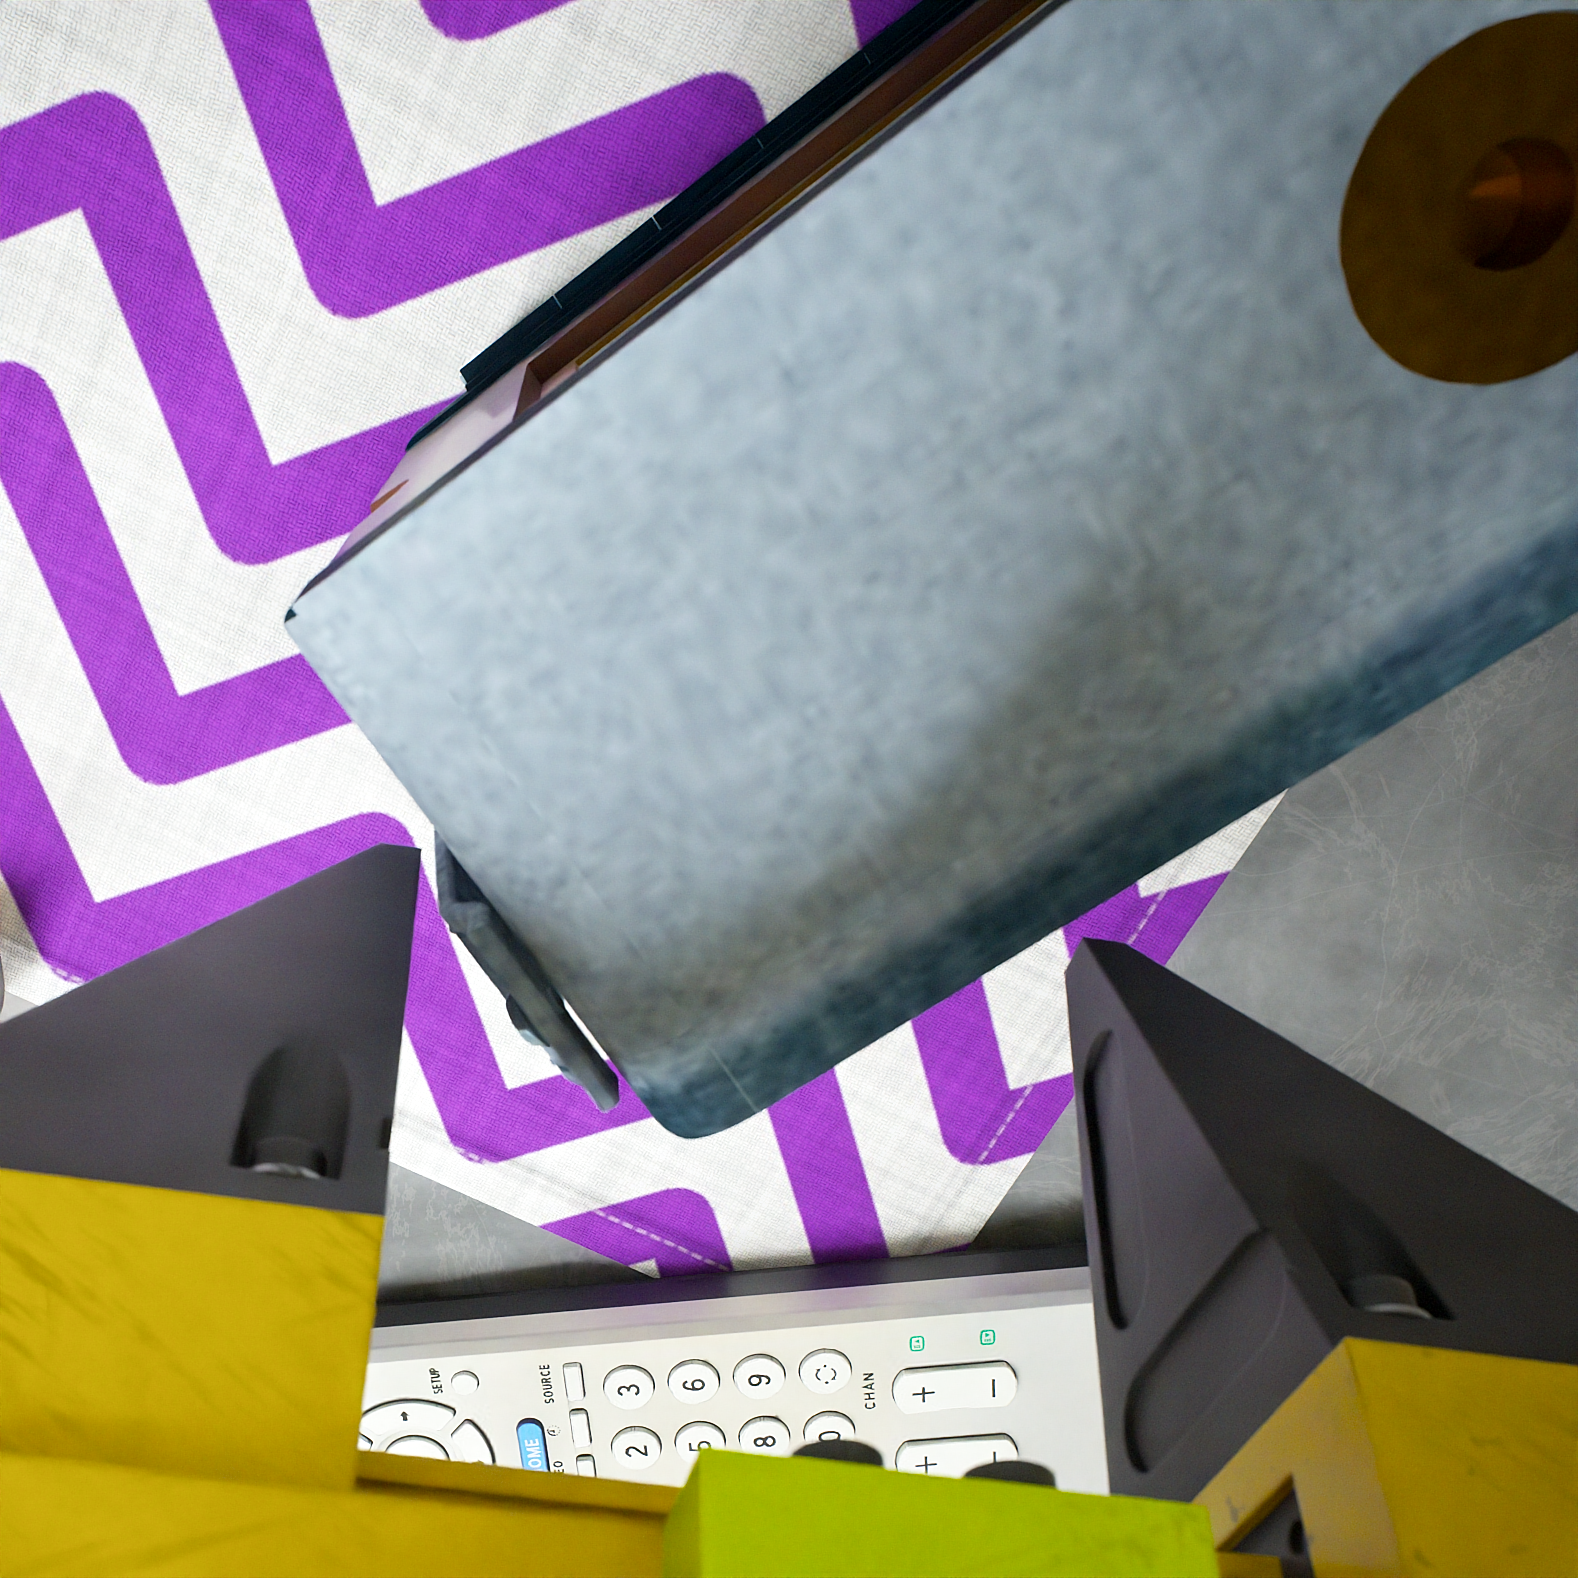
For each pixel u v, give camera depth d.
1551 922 0.310
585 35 0.258
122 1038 0.140
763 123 0.262
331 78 0.262
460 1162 0.337
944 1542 0.100
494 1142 0.335
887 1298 0.324
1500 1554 0.116
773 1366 0.326
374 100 0.263
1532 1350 0.129
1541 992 0.315
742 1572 0.097
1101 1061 0.175
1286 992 0.317
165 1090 0.134
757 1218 0.338
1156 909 0.309
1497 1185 0.149
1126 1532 0.101
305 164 0.267
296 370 0.279
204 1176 0.126
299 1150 0.129
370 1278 0.119
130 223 0.272
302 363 0.279
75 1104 0.131
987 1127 0.328
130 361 0.280
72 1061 0.136
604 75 0.260
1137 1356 0.157
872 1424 0.331
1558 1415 0.123
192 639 0.298
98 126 0.266
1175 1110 0.156
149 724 0.304
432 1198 0.344
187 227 0.271
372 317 0.275
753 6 0.256
